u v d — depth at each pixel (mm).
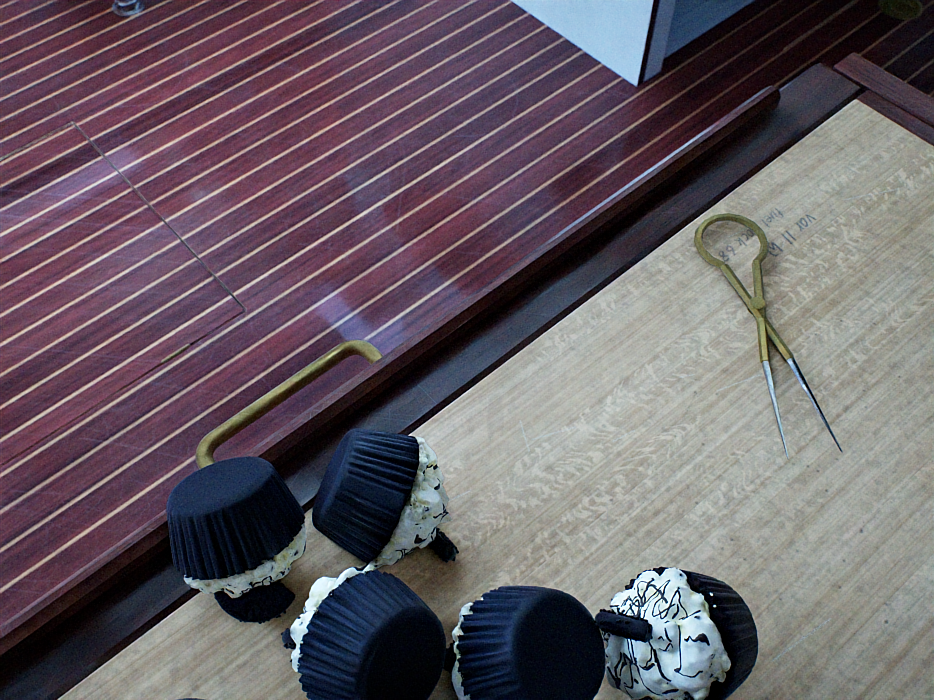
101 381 1455
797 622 478
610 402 551
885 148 669
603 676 418
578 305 594
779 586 489
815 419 545
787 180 651
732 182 650
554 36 1919
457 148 1739
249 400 1435
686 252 615
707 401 552
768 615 480
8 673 465
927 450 533
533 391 556
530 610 410
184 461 1377
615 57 1834
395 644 407
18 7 1977
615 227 627
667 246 618
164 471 1367
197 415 1420
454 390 556
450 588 489
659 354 570
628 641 420
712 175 654
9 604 1257
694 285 600
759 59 1877
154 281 1565
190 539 442
